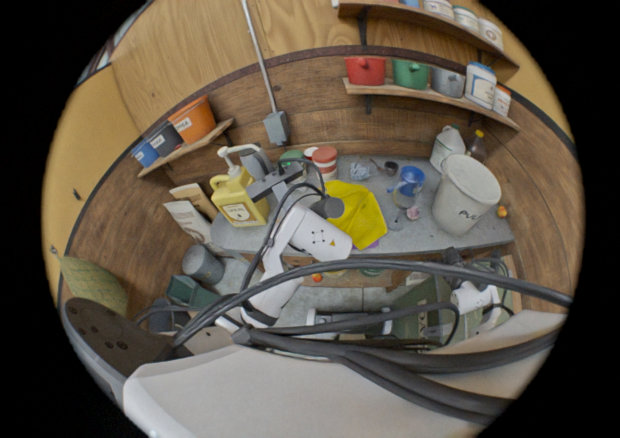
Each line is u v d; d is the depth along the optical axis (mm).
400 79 372
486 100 281
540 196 202
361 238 581
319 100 695
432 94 343
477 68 214
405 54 416
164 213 1145
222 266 1550
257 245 645
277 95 682
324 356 53
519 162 315
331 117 767
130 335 52
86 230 335
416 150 803
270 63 537
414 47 371
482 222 497
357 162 860
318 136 869
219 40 390
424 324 524
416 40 335
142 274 837
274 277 127
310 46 468
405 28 301
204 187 1285
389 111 684
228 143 916
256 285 127
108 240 546
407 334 689
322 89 646
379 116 719
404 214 612
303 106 728
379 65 339
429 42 316
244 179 548
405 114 675
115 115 428
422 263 76
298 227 244
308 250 262
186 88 580
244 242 665
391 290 1114
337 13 294
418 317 600
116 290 449
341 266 112
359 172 764
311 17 339
